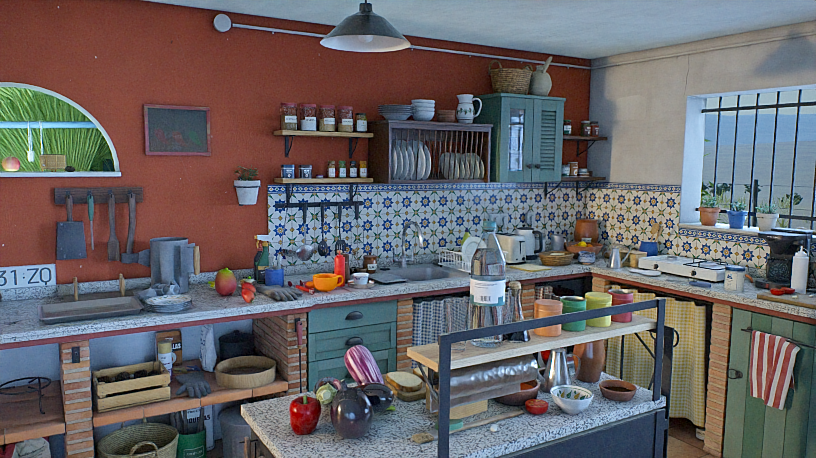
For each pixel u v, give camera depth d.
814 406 2.948
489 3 3.124
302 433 1.585
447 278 3.608
